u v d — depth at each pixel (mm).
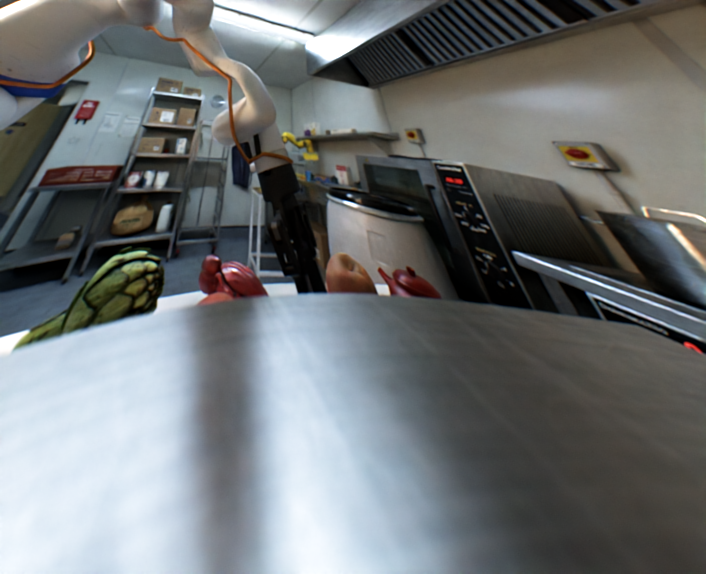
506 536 102
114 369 130
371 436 116
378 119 2253
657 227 871
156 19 443
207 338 146
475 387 153
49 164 2691
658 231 869
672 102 1148
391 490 103
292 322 165
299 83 3925
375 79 2242
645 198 1156
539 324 242
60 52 333
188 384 123
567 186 1298
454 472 113
